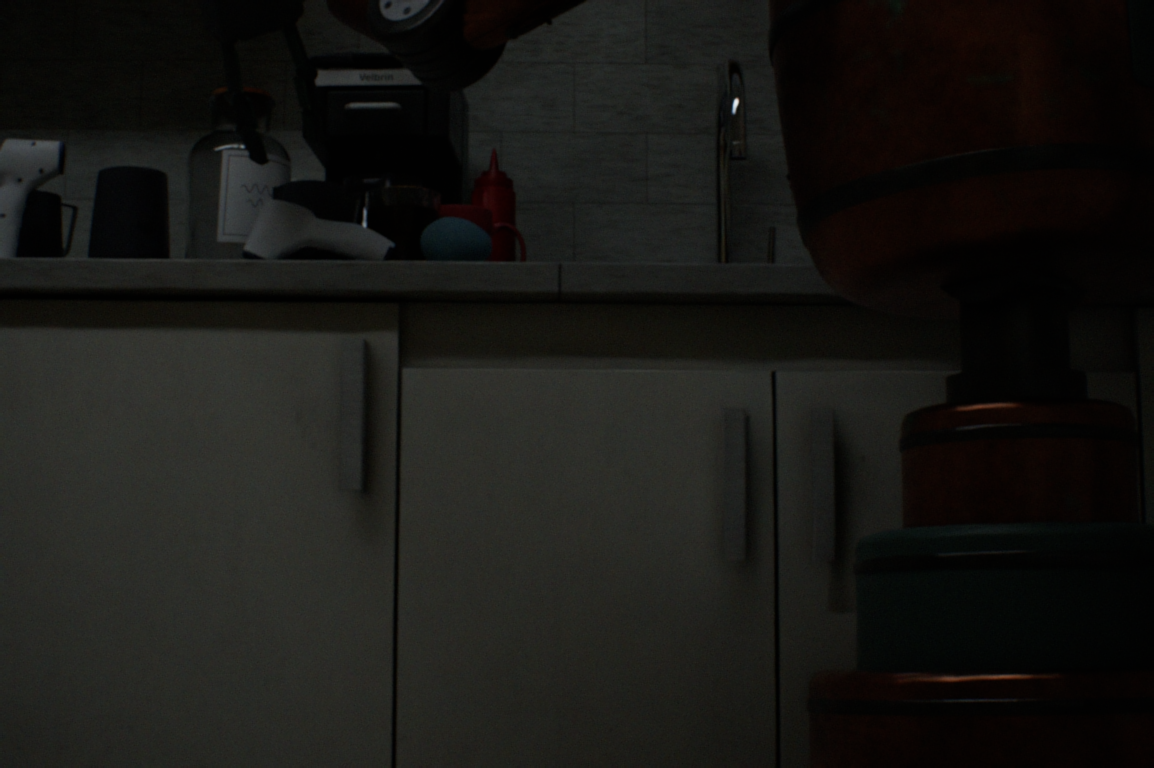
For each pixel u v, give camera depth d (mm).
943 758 1611
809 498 2179
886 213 1732
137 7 2858
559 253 2806
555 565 2157
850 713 1684
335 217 2310
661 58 2865
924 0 1721
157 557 2146
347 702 2122
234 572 2145
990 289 1785
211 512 2157
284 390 2185
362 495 2166
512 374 2196
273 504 2161
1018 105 1684
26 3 2854
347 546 2155
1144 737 1594
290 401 2183
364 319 2203
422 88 2511
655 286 2189
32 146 2267
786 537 2170
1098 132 1687
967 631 1663
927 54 1713
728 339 2231
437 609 2144
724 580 2159
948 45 1706
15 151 2260
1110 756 1584
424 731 2119
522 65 2857
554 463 2178
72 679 2118
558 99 2849
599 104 2849
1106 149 1685
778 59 1863
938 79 1706
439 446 2178
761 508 2175
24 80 2832
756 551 2166
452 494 2169
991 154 1682
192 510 2157
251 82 2841
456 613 2144
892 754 1641
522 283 2185
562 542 2162
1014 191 1681
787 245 2818
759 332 2233
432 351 2219
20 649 2122
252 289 2176
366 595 2145
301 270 2181
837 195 1767
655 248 2811
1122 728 1590
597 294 2189
